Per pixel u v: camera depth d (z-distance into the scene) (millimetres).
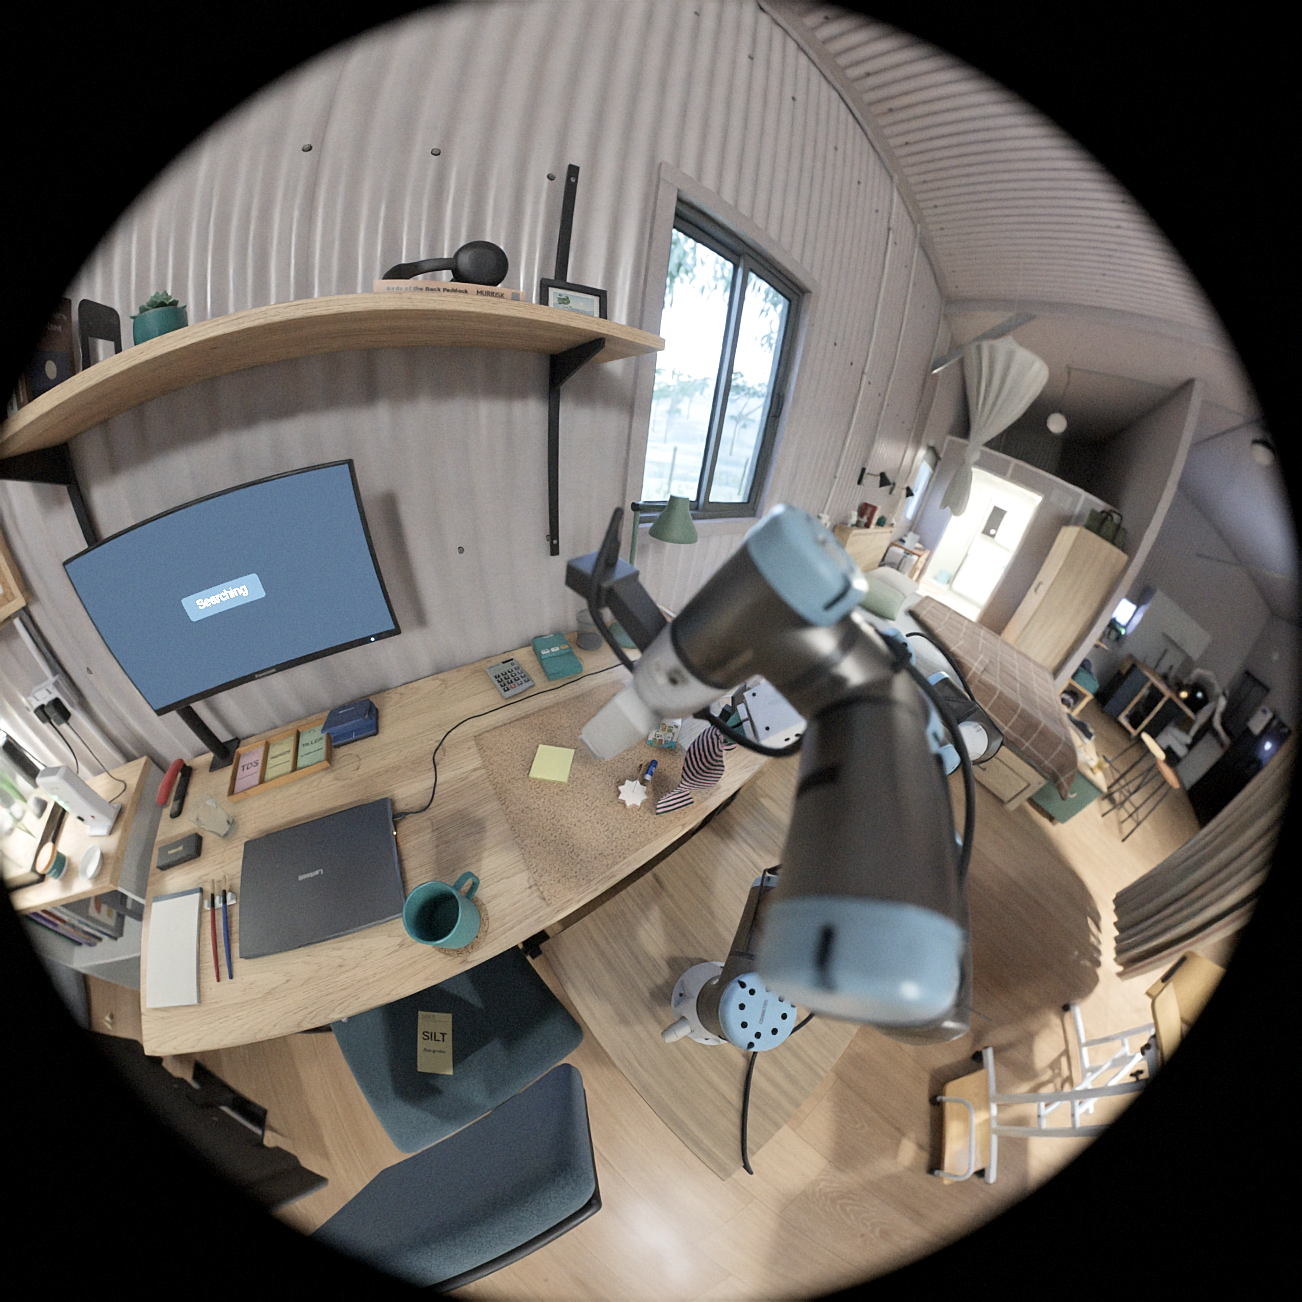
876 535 2163
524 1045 355
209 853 274
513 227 328
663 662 196
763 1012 222
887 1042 509
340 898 316
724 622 153
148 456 165
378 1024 309
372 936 304
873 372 1219
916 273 927
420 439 495
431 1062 285
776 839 581
